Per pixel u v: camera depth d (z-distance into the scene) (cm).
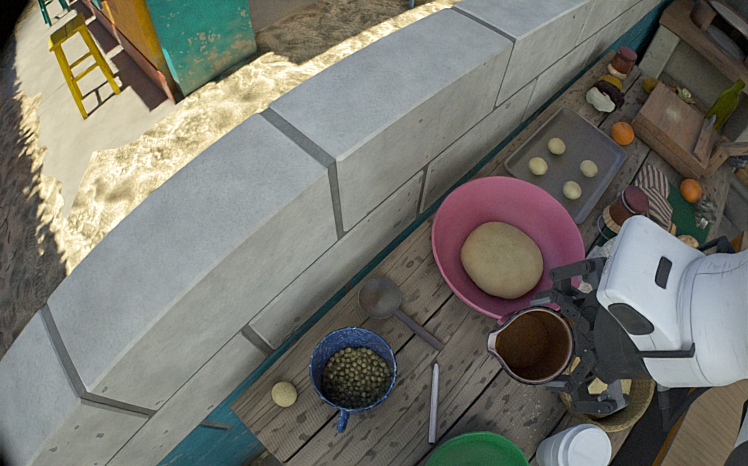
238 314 51.0
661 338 20.7
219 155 45.8
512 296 70.1
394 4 246.9
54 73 212.1
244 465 116.5
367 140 48.5
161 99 195.8
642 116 88.9
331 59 213.9
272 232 45.2
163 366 42.6
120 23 183.3
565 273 35.2
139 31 158.0
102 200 163.9
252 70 207.4
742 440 16.5
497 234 71.5
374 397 62.0
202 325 45.0
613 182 87.8
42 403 29.8
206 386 56.7
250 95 197.8
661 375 22.3
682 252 22.2
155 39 162.1
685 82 233.1
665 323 20.3
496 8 65.6
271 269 50.6
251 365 66.5
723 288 17.9
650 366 22.8
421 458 62.5
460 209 75.6
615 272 21.7
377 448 60.2
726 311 17.2
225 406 68.8
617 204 73.8
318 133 48.1
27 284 140.0
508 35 61.9
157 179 171.1
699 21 159.9
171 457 62.1
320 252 59.2
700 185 89.8
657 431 114.0
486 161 98.7
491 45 59.4
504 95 75.5
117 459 44.7
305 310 70.3
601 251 75.4
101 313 35.8
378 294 71.1
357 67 54.2
